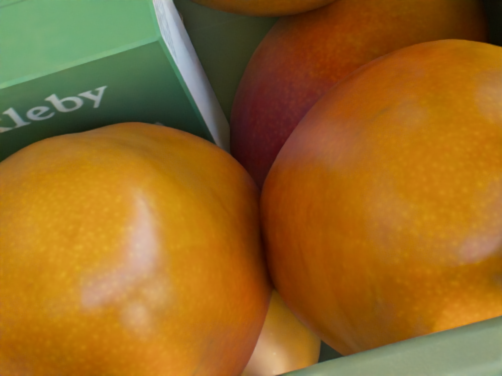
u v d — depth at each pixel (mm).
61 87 355
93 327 284
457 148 286
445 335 233
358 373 231
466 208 276
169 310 294
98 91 364
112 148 314
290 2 431
